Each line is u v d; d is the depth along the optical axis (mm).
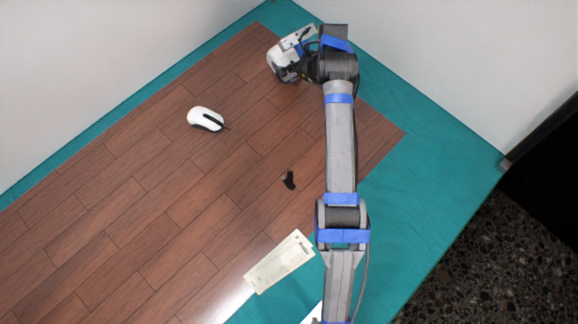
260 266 956
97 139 1098
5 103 856
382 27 1134
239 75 1207
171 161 1074
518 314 1633
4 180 997
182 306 910
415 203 1040
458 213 1031
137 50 1066
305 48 771
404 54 1143
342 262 639
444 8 934
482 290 1677
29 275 927
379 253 979
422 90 1191
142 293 920
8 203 1008
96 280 929
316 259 969
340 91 685
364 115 1155
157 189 1037
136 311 901
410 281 951
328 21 1294
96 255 955
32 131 968
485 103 1040
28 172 1047
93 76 1008
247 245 979
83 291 916
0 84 816
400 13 1048
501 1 813
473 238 1781
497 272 1713
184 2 1077
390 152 1105
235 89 1183
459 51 989
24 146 979
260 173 1065
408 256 978
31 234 972
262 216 1012
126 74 1095
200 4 1130
